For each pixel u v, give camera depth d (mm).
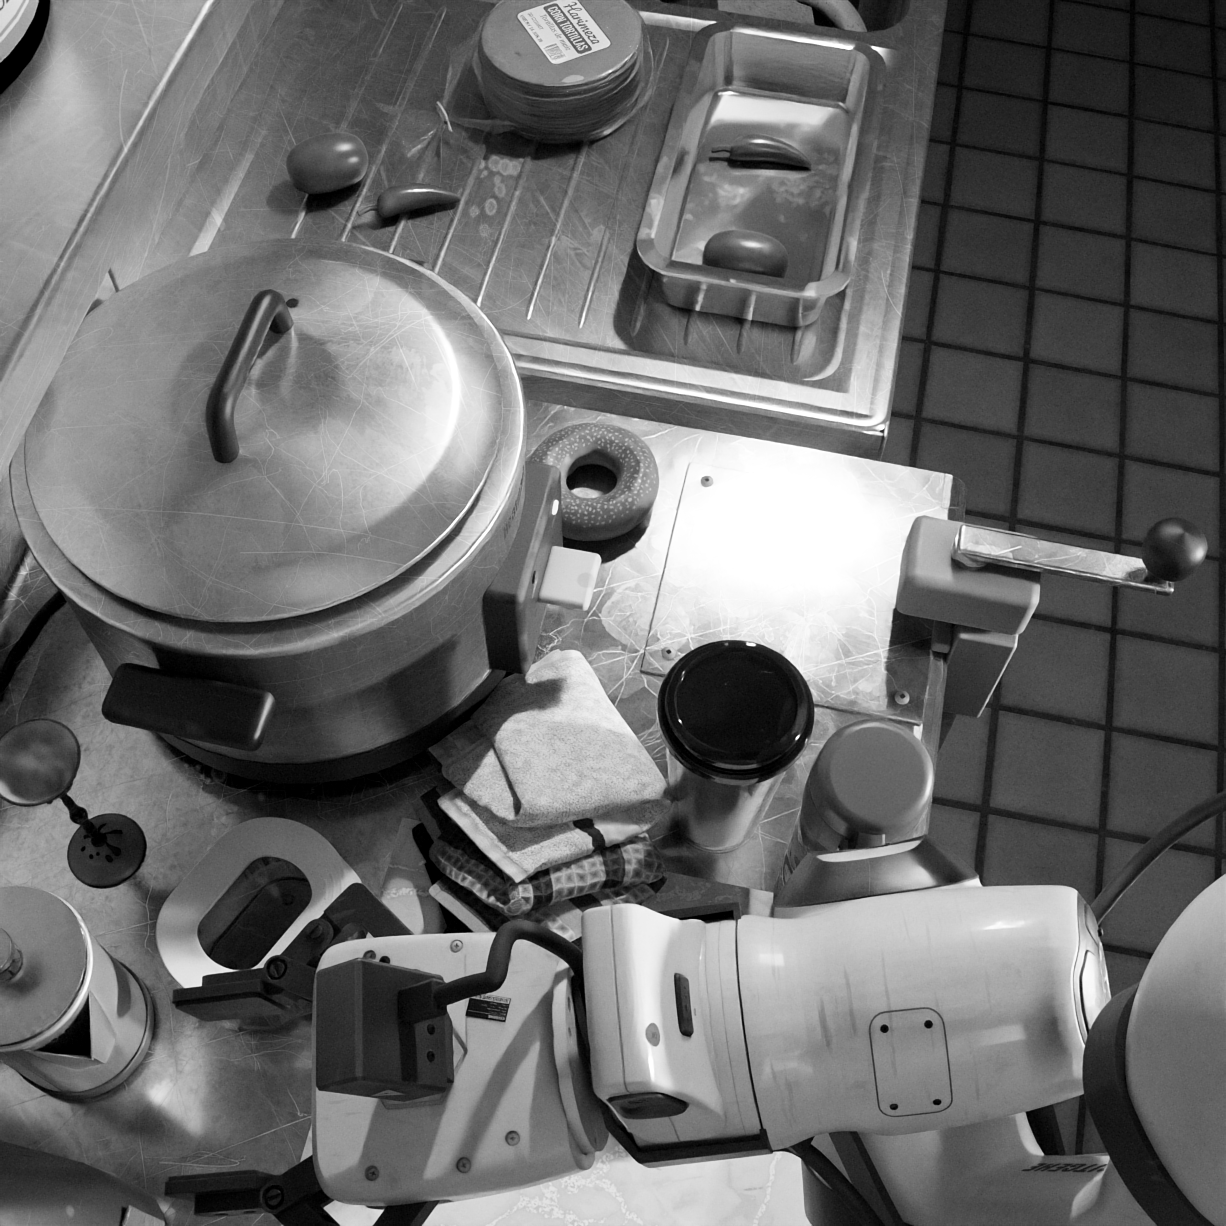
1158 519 2194
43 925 817
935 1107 505
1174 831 551
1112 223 2496
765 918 550
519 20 1314
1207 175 2560
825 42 1313
